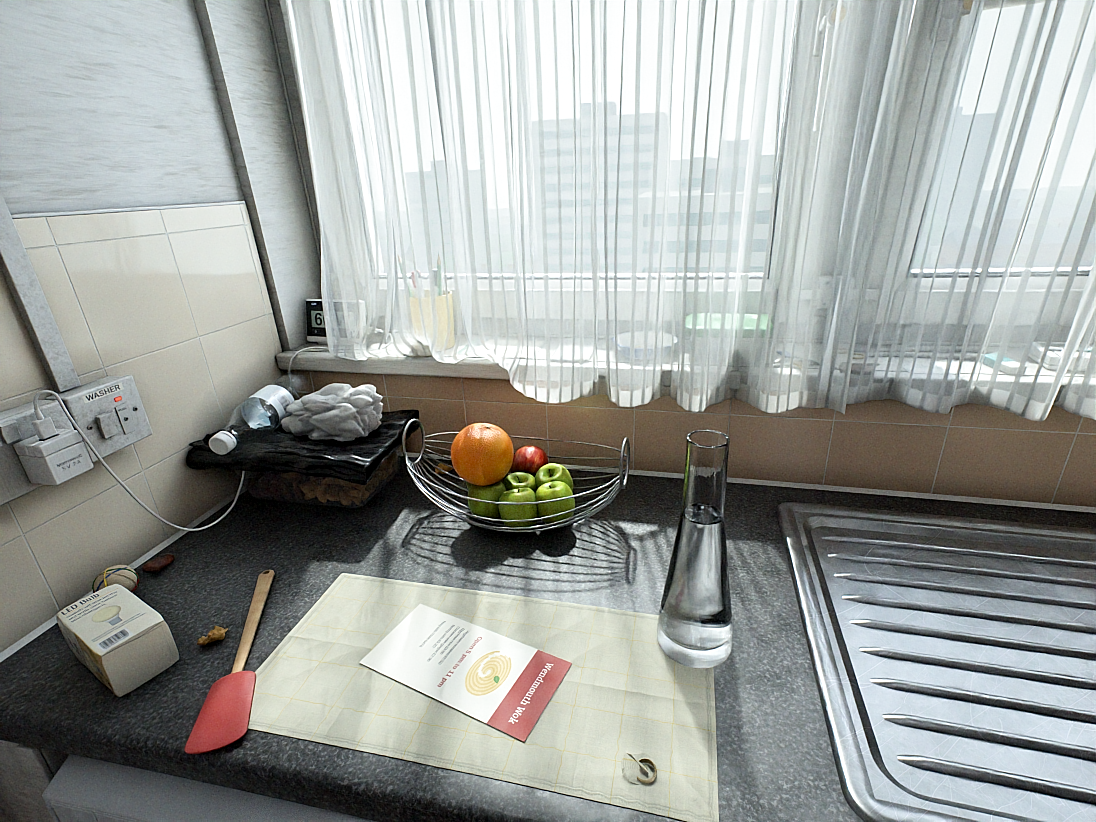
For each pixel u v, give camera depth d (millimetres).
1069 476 824
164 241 816
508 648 627
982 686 576
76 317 708
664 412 928
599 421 962
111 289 747
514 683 584
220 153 912
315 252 1115
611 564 757
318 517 894
